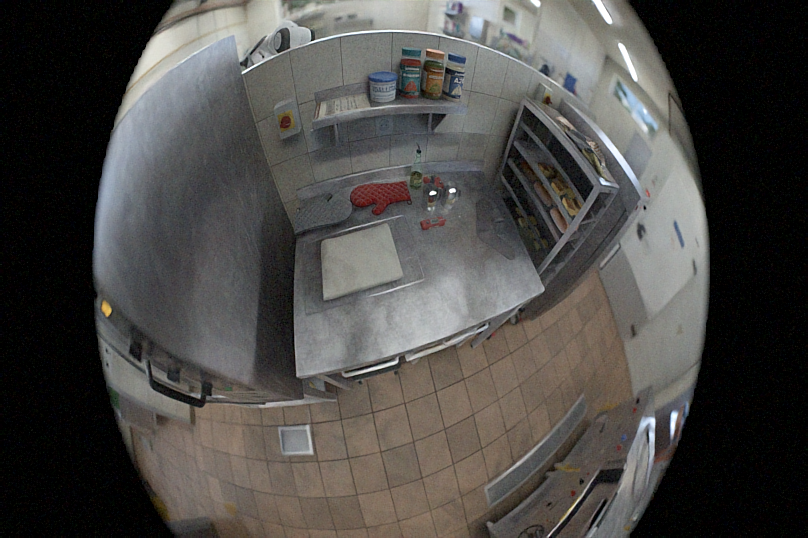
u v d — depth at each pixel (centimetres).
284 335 72.2
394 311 69.4
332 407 127.6
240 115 43.7
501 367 145.9
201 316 26.6
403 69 55.0
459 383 140.6
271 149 68.5
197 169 25.8
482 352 151.8
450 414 130.0
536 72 65.4
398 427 125.1
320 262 76.3
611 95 172.3
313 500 91.7
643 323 104.2
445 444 119.7
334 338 63.7
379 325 66.9
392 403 132.8
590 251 82.2
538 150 94.2
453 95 63.4
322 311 67.6
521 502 89.6
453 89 61.6
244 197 51.1
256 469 92.0
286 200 90.7
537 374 141.4
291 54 44.7
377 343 64.1
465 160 103.5
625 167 51.6
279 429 112.7
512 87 73.4
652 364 76.8
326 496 95.2
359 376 128.7
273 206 76.9
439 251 81.6
